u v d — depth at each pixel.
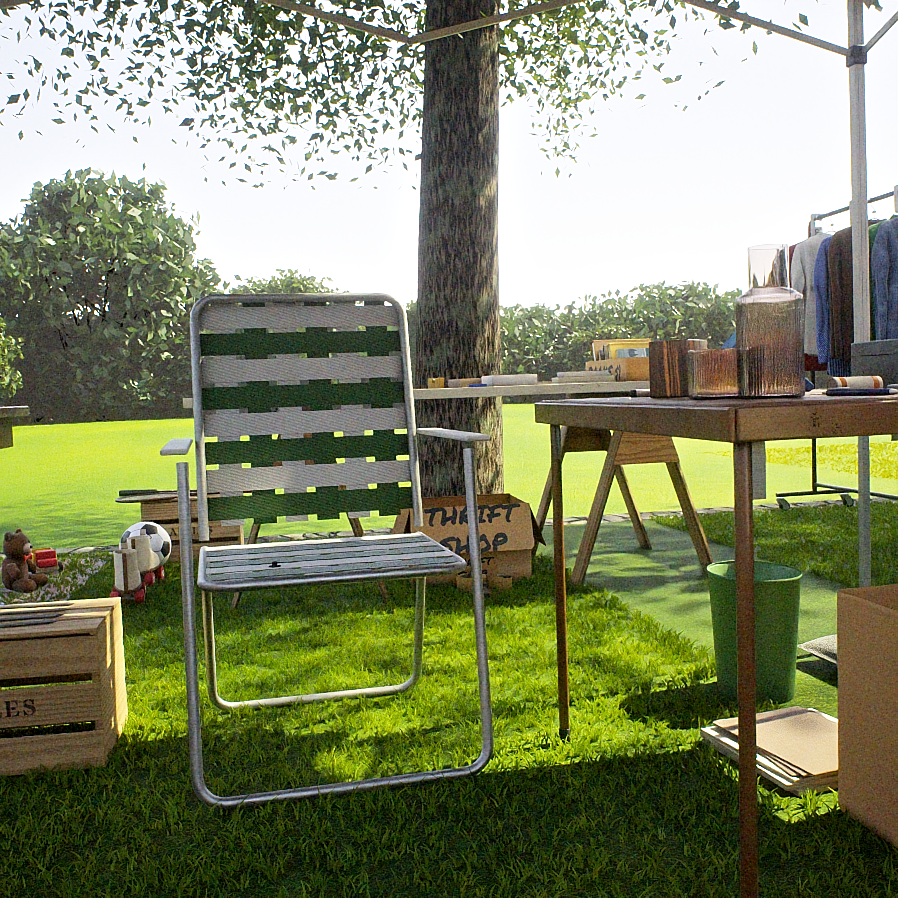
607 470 3.489
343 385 2.247
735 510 1.149
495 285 7.946
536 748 1.905
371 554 1.934
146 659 2.687
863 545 2.558
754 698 1.157
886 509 5.040
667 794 1.660
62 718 1.888
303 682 2.391
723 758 1.811
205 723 2.148
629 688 2.287
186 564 1.711
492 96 7.726
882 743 1.475
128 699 2.337
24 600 3.533
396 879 1.404
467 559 3.575
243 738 2.049
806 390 1.756
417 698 2.224
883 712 1.468
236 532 4.368
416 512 2.219
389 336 2.292
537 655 2.584
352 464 2.220
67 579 3.926
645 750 1.868
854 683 1.540
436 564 1.805
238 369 2.196
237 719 2.175
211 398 2.171
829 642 2.372
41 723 1.882
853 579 3.322
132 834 1.601
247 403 2.188
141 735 2.082
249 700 2.288
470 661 2.525
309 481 2.191
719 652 2.215
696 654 2.472
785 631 2.118
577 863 1.445
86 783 1.834
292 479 2.183
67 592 3.652
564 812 1.632
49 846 1.547
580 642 2.703
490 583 3.482
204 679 2.459
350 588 3.531
